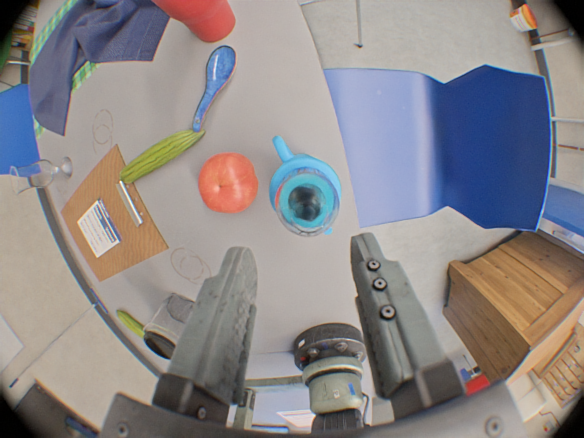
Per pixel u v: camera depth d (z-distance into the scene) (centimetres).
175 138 25.2
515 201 30.0
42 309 80.7
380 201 58.2
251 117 27.1
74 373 84.2
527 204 26.7
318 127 27.5
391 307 5.6
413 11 65.6
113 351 138.9
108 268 37.6
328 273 35.7
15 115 25.8
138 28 20.1
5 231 59.9
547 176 20.8
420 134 51.9
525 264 77.8
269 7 20.7
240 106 26.5
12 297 55.1
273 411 61.9
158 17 19.8
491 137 33.9
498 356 62.9
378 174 56.5
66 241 123.4
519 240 97.0
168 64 23.7
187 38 22.2
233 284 7.7
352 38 76.1
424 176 55.8
